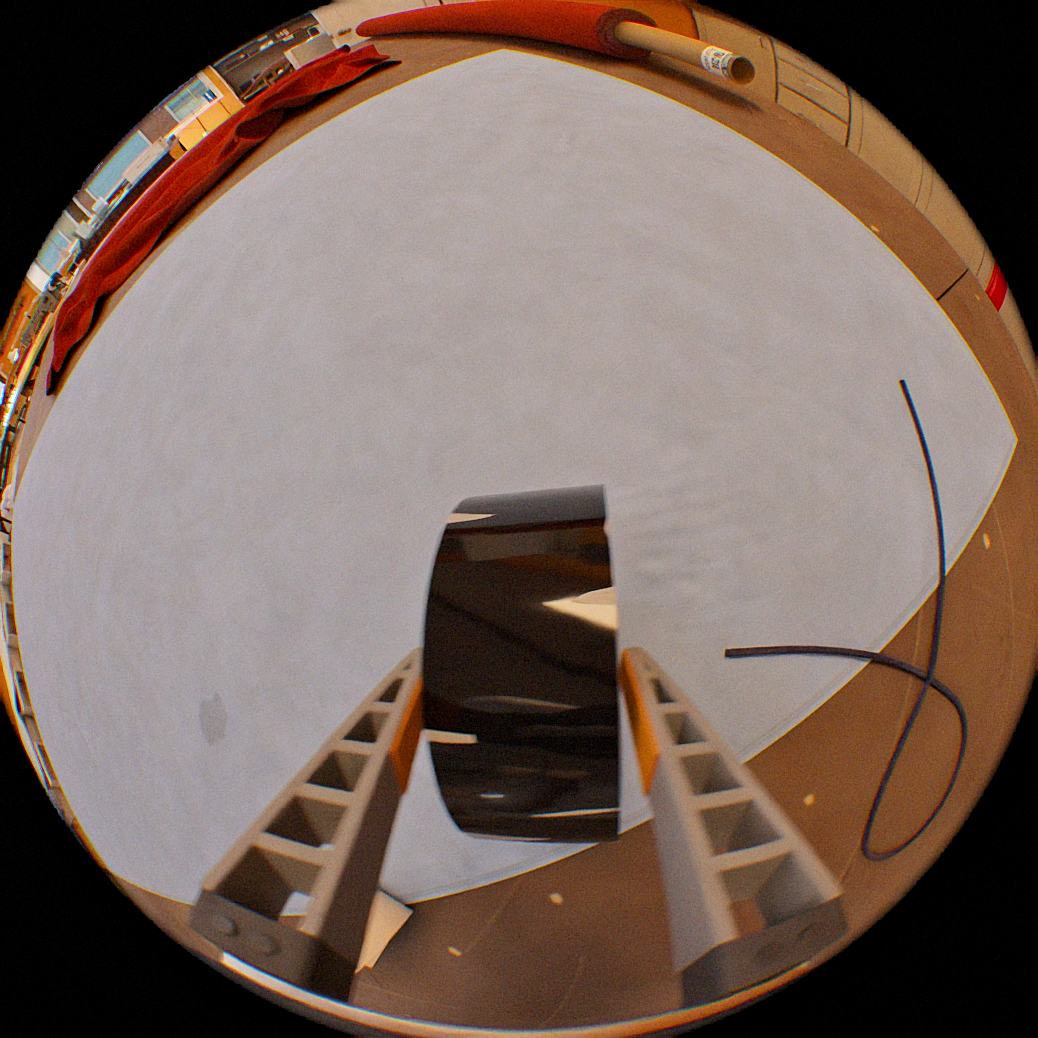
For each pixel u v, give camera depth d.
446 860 0.210
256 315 0.348
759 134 0.292
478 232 0.310
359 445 0.283
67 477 0.408
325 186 0.389
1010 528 0.167
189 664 0.278
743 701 0.201
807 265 0.247
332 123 0.460
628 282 0.271
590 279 0.277
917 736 0.165
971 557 0.178
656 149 0.303
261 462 0.301
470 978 0.181
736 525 0.223
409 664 0.113
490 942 0.190
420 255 0.316
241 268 0.382
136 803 0.265
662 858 0.065
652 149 0.303
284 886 0.054
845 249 0.243
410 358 0.291
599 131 0.323
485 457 0.262
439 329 0.292
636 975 0.162
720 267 0.260
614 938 0.177
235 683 0.265
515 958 0.183
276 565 0.277
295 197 0.400
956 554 0.182
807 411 0.227
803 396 0.229
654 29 0.269
